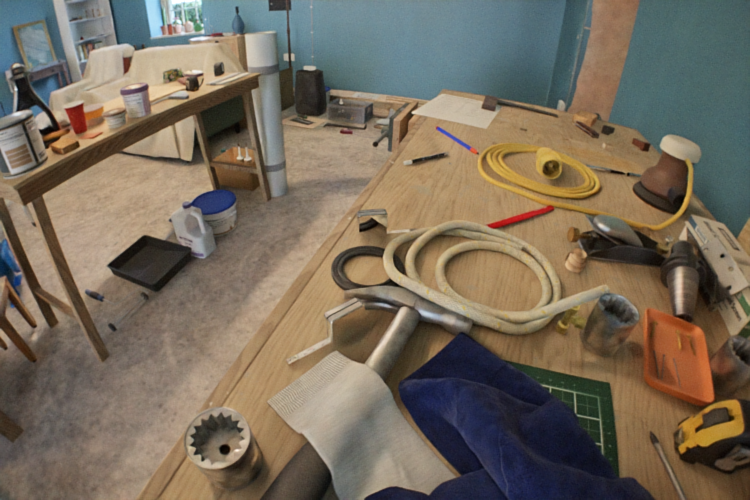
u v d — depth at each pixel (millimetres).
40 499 802
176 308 1520
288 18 3602
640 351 335
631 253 448
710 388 273
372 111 3602
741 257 392
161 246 1844
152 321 1451
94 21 4499
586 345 343
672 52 896
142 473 938
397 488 235
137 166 2748
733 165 591
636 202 612
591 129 930
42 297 1242
